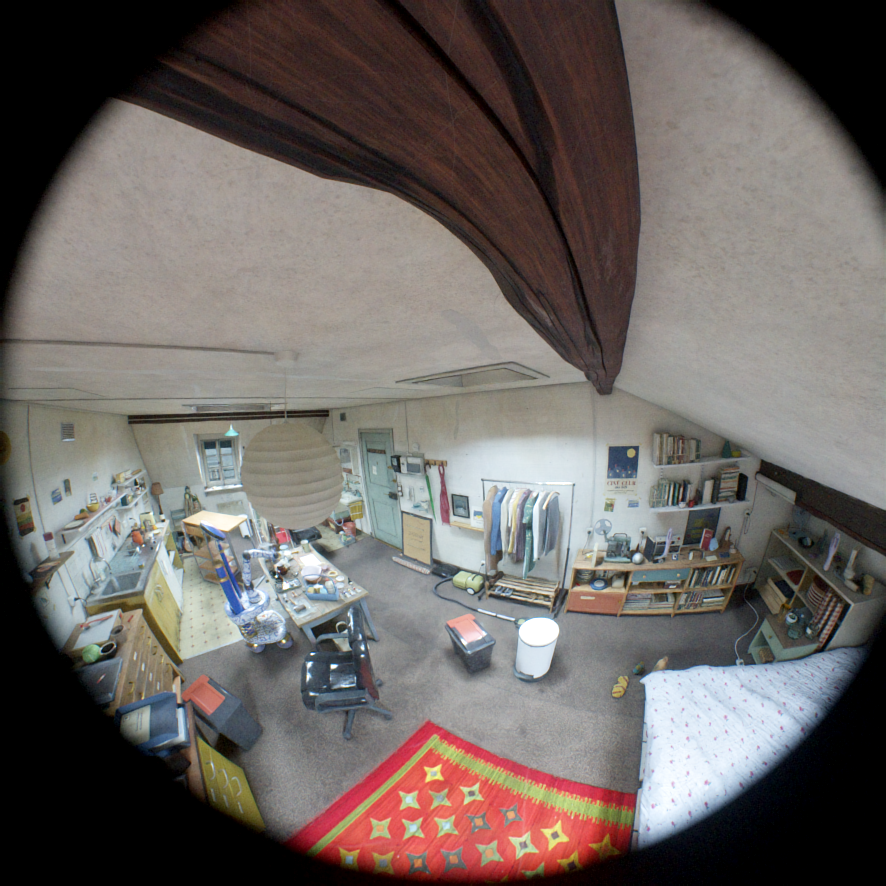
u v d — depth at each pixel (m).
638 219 0.080
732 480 1.244
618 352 0.363
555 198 0.073
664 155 0.059
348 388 1.729
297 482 0.533
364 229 0.228
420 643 1.645
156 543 0.948
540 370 1.488
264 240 0.183
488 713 0.814
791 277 0.055
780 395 0.202
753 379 0.246
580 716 0.633
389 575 2.919
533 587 2.185
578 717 0.629
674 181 0.074
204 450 3.101
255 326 0.409
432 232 0.257
